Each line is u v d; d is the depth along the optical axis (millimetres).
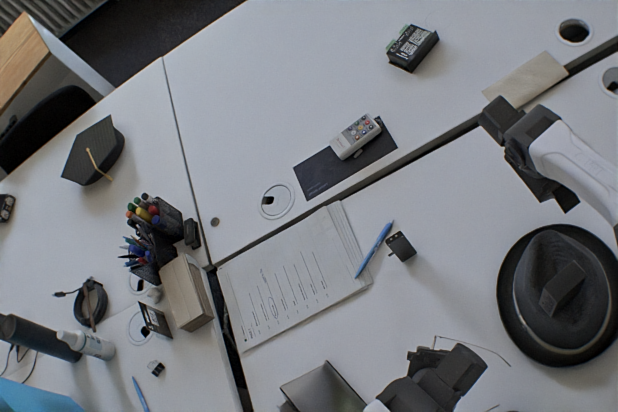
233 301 1268
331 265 1194
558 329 840
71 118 1901
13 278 1681
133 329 1339
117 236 1519
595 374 871
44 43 2153
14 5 3171
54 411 1163
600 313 846
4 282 1699
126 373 1296
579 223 993
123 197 1572
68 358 1351
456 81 1235
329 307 1164
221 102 1547
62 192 1726
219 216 1383
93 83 2436
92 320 1378
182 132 1570
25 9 3271
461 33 1282
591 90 1081
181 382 1217
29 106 2179
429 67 1284
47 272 1606
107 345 1319
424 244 1126
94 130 1685
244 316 1240
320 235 1234
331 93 1383
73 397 1344
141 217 1327
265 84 1499
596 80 1084
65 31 3635
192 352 1237
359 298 1142
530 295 873
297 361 1146
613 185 585
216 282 2235
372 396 1046
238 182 1399
